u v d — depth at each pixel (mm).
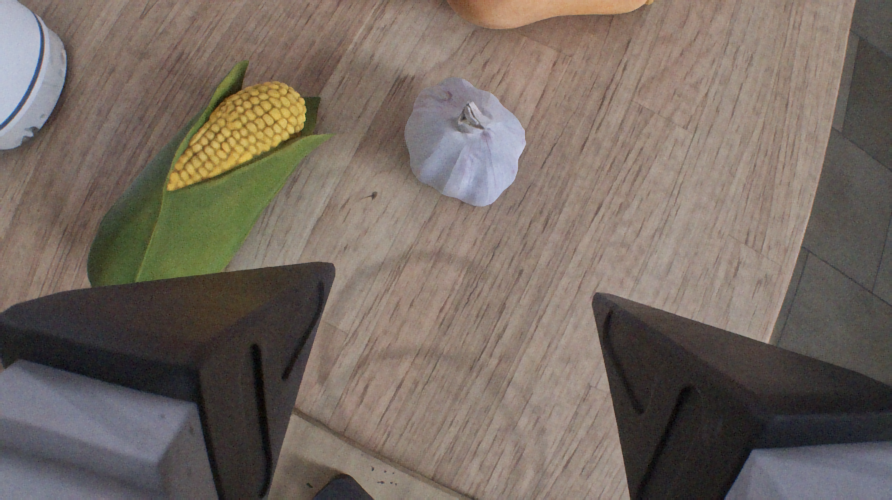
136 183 195
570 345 246
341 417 241
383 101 259
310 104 252
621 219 253
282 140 216
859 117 1224
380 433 241
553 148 257
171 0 266
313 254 250
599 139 258
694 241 253
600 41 264
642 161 257
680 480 55
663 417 63
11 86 214
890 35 1260
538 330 247
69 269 247
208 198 199
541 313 248
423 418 242
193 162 195
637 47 264
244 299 61
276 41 262
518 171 255
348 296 248
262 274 79
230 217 210
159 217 189
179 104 258
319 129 257
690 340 67
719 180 256
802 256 1175
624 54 264
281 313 65
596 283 250
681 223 253
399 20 264
